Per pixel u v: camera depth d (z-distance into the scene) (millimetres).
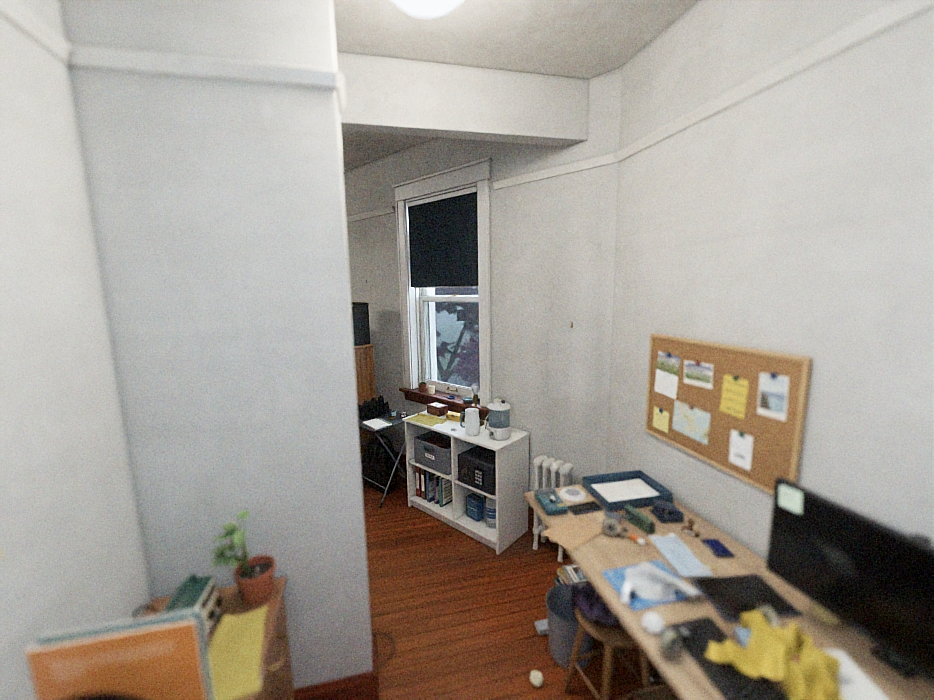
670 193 1825
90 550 1129
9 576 874
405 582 2403
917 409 1035
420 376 3663
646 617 1168
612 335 2319
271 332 1383
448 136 2180
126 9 1160
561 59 2021
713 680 1003
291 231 1351
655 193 1918
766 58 1364
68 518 1055
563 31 1796
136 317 1281
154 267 1272
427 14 1336
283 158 1313
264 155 1299
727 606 1235
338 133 1341
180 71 1204
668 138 1818
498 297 2843
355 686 1640
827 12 1179
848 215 1160
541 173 2472
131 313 1276
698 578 1357
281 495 1473
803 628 1160
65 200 1109
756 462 1471
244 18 1231
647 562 1448
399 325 3637
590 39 1859
